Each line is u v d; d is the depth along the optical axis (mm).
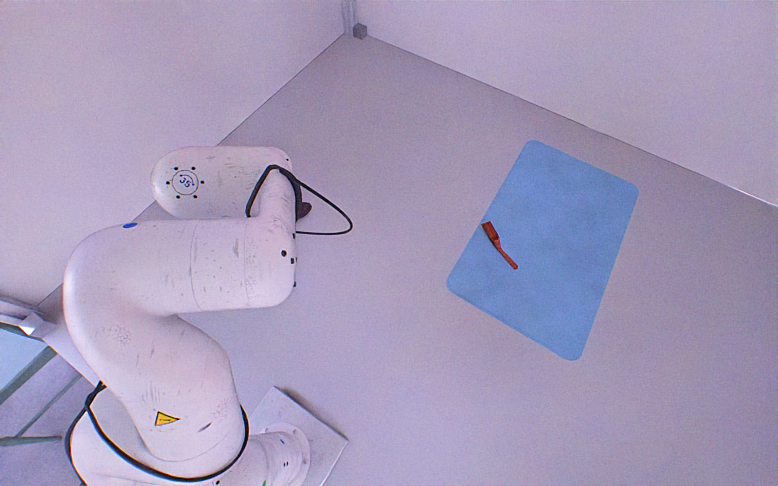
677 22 784
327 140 1050
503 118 1102
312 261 870
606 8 835
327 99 1129
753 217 948
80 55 653
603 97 997
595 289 845
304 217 927
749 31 732
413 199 958
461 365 763
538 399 733
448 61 1187
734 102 839
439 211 941
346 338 786
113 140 776
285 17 1022
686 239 913
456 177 994
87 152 743
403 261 873
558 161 1024
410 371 756
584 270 867
